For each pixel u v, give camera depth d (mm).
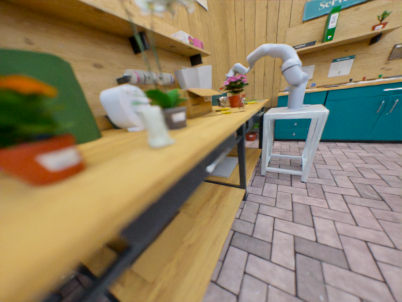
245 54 2162
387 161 1341
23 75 339
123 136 525
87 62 678
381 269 611
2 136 170
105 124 758
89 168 259
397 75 1636
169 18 1111
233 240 820
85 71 675
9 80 163
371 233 754
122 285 489
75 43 632
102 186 189
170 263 616
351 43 1645
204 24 1547
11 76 334
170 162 235
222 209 868
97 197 166
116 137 525
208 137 351
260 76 2245
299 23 1742
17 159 176
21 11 499
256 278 642
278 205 1019
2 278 92
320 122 903
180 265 603
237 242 806
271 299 569
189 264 602
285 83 2140
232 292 607
